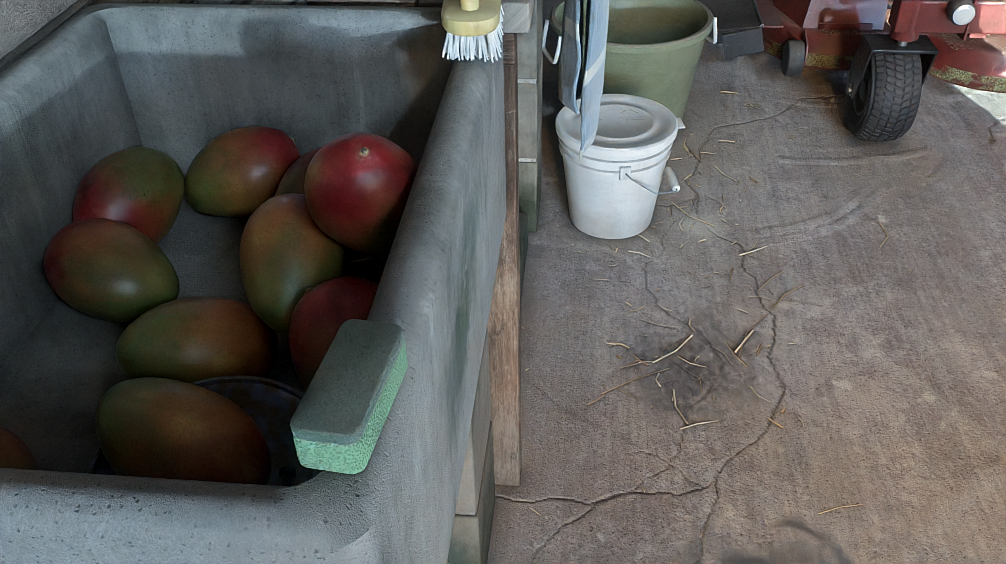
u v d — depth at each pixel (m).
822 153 2.519
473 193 0.839
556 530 1.521
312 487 0.486
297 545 0.469
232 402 0.726
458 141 0.798
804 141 2.576
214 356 0.795
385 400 0.517
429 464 0.651
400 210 0.797
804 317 1.952
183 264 1.046
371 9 1.054
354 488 0.486
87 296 0.903
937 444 1.655
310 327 0.773
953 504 1.546
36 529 0.482
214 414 0.695
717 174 2.440
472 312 0.871
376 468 0.504
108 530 0.478
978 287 2.023
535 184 2.149
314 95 1.108
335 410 0.488
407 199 0.797
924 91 2.814
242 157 1.070
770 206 2.308
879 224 2.231
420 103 1.101
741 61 3.024
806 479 1.597
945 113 2.694
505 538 1.510
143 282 0.912
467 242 0.811
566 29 1.293
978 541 1.485
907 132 2.605
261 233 0.834
